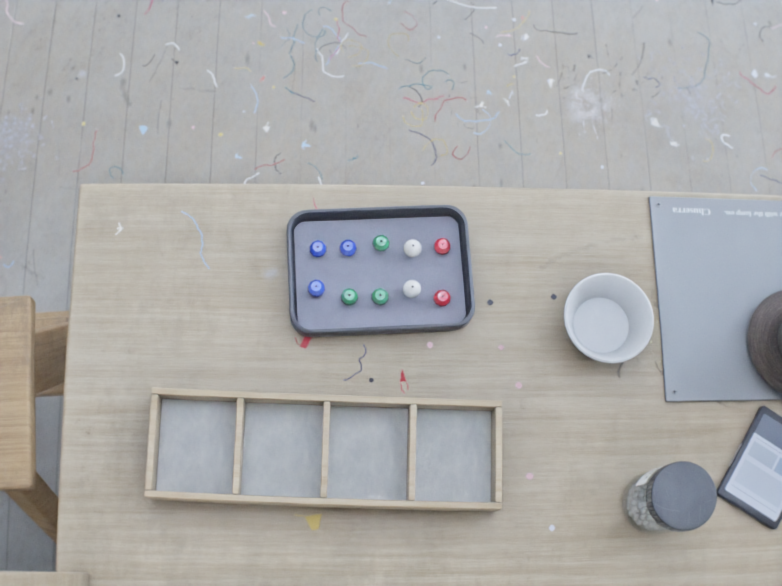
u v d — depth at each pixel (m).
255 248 0.949
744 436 0.931
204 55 1.899
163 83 1.879
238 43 1.910
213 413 0.898
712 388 0.939
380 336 0.935
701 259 0.972
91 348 0.914
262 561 0.875
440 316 0.937
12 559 1.636
